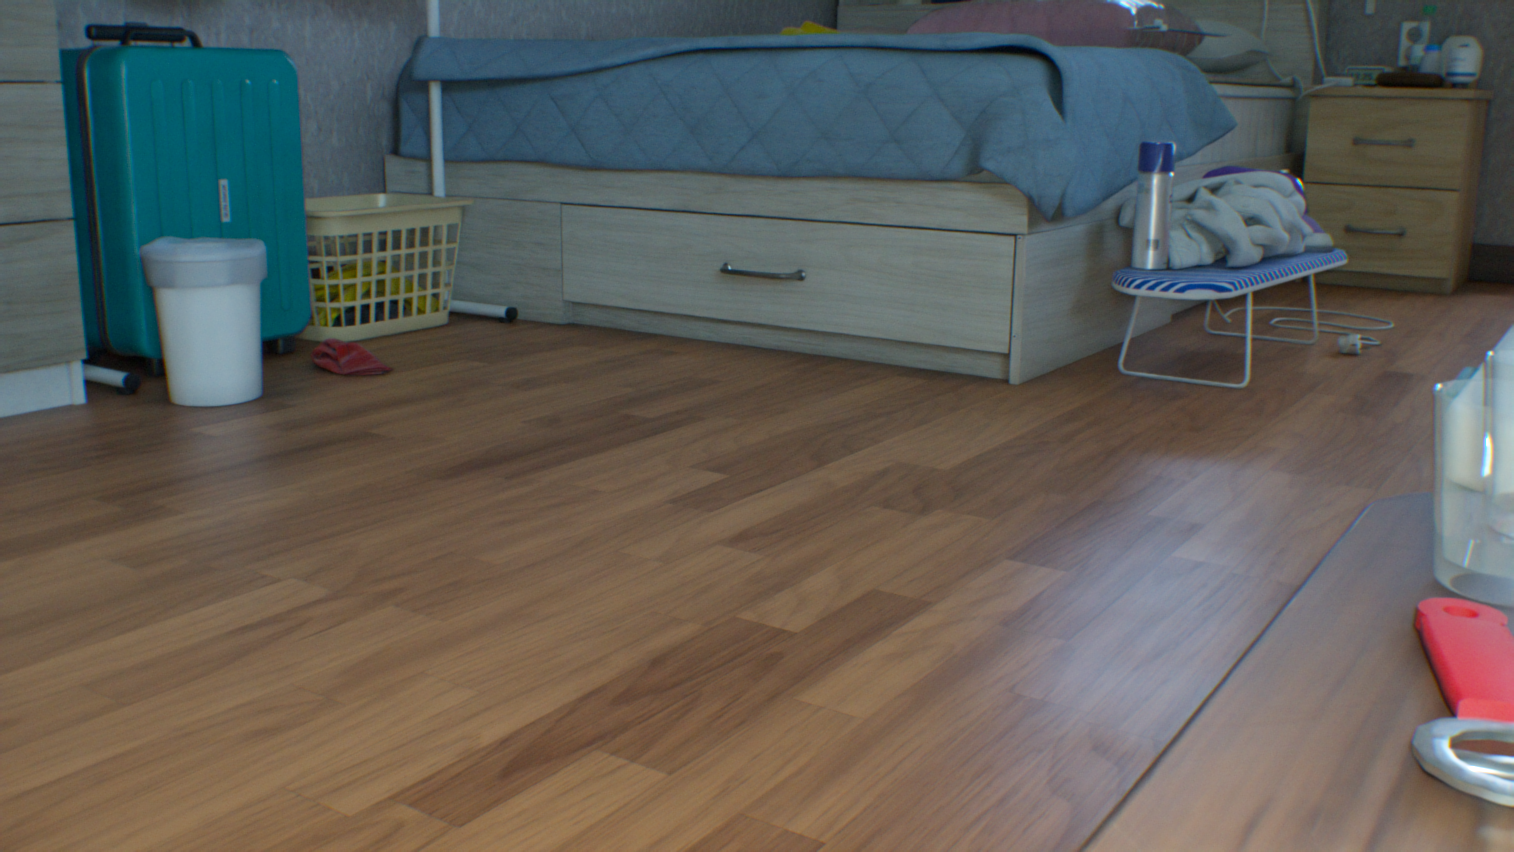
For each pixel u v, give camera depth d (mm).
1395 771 285
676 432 1937
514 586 1331
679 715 1060
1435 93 3303
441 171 2859
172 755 982
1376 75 3606
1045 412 2081
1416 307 3183
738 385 2249
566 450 1835
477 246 2905
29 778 944
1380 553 423
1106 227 2519
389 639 1199
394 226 2608
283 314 2436
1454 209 3338
